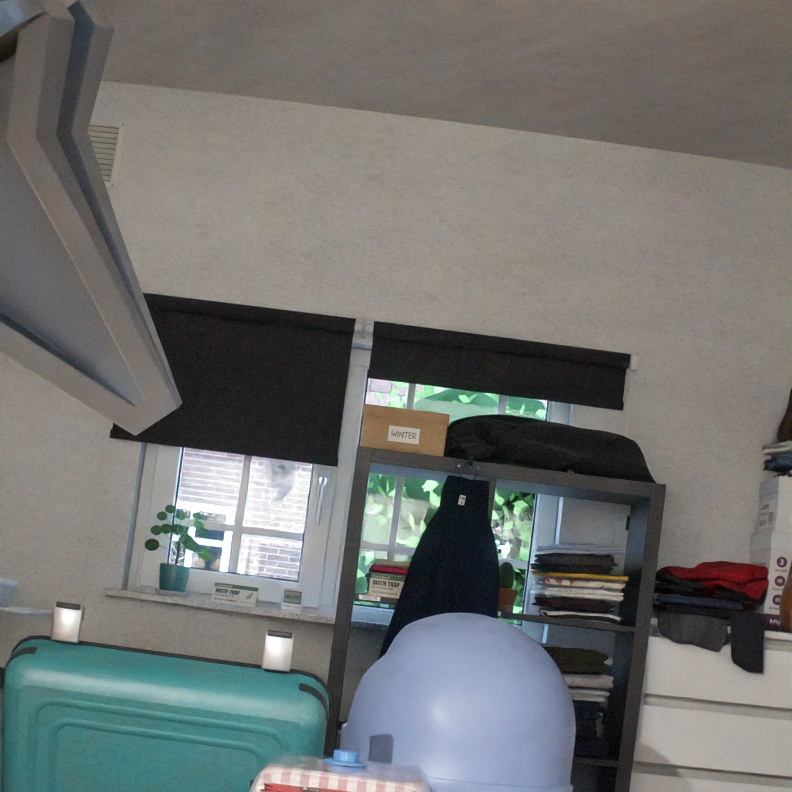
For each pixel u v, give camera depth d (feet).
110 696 9.278
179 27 15.329
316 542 17.190
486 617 11.728
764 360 17.222
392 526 17.352
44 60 1.005
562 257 17.249
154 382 1.117
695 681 15.550
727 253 17.310
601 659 15.572
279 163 17.243
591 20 13.928
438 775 11.021
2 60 1.047
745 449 17.134
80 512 16.862
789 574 15.909
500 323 17.168
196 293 17.096
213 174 17.212
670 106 15.921
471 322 17.159
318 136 17.281
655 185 17.349
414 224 17.230
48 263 1.095
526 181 17.308
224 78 16.753
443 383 17.006
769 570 16.072
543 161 17.333
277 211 17.198
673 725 15.507
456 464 15.468
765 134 16.367
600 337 17.188
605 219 17.299
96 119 17.194
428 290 17.174
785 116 15.725
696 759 15.486
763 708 15.664
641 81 15.314
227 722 9.308
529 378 17.047
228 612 16.822
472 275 17.202
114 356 1.116
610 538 17.009
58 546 16.824
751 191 17.377
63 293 1.102
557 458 15.693
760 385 17.198
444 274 17.194
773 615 16.035
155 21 15.226
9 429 16.913
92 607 16.782
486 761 11.043
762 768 15.497
